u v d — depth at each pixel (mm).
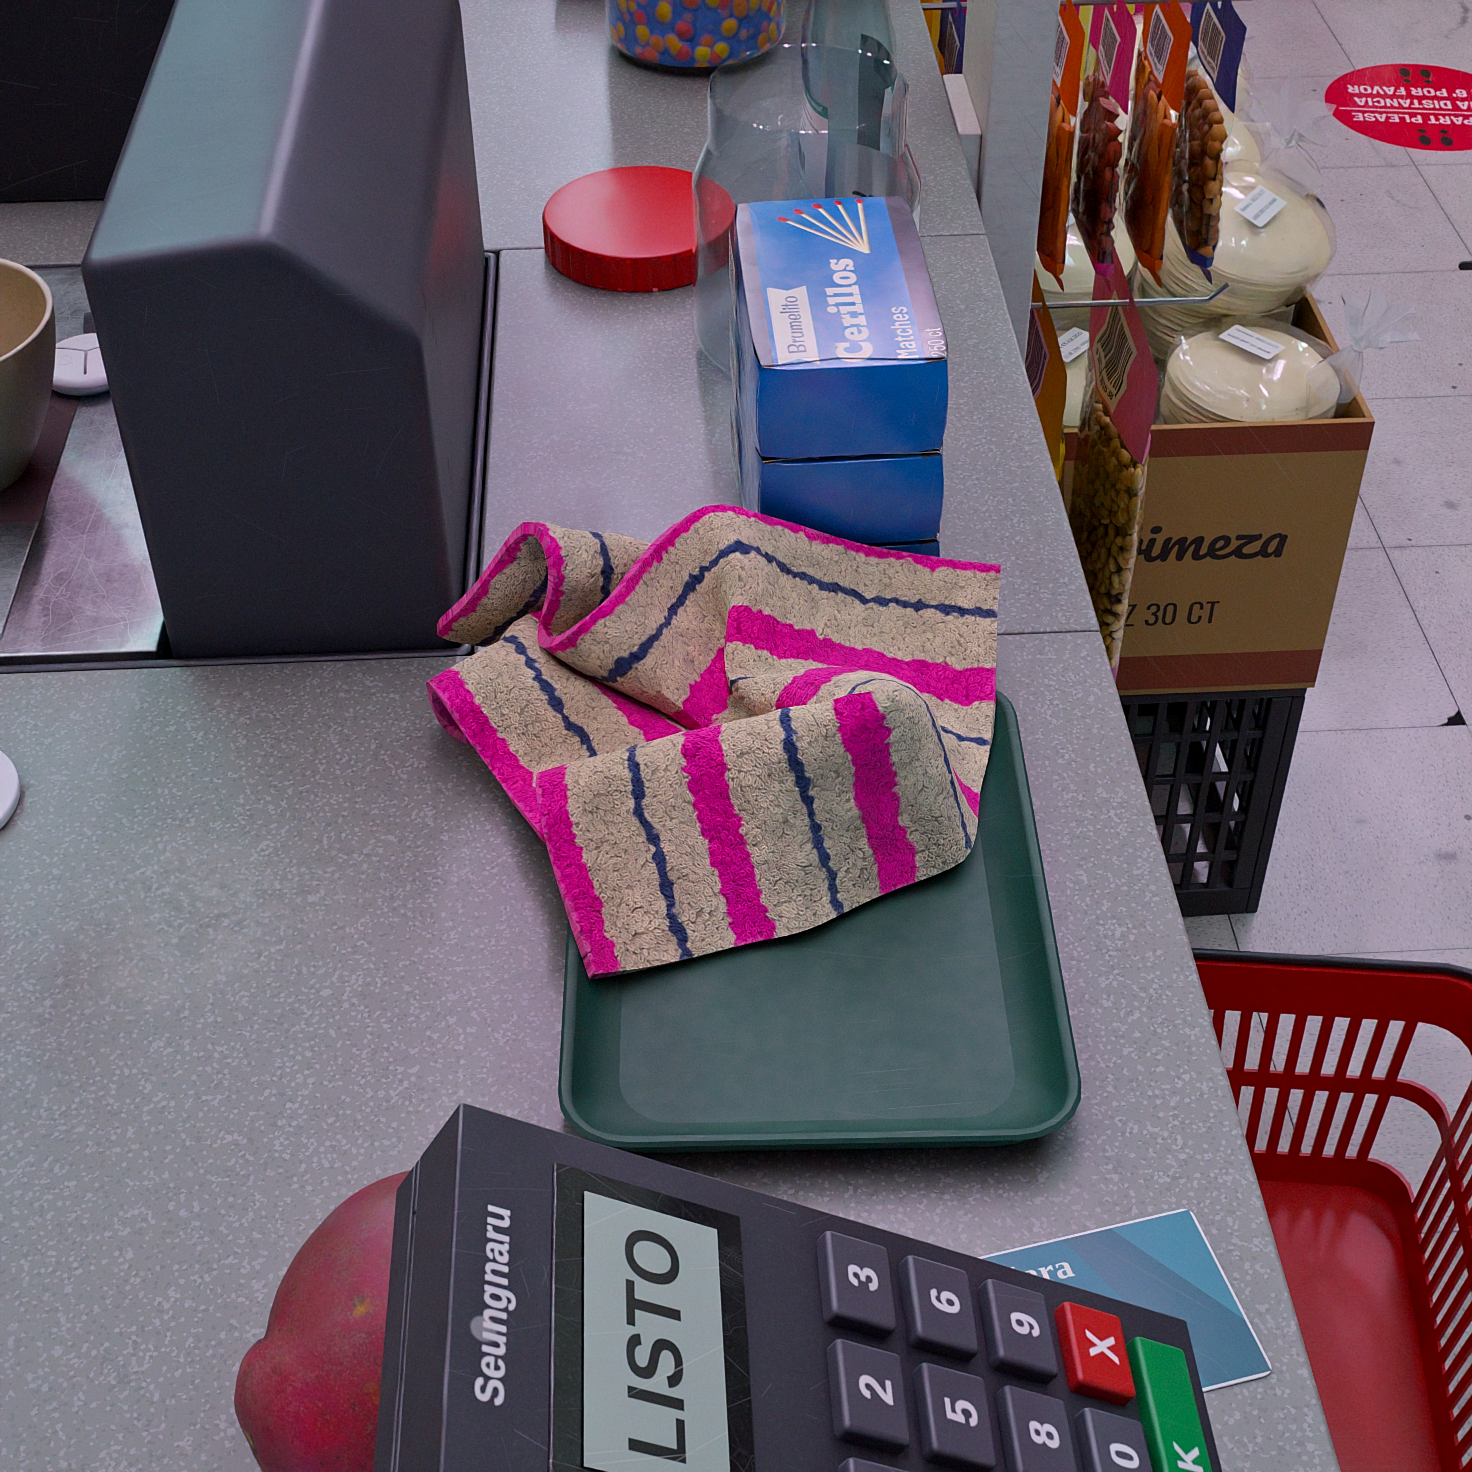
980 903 677
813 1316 401
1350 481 1662
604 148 1079
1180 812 2094
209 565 754
